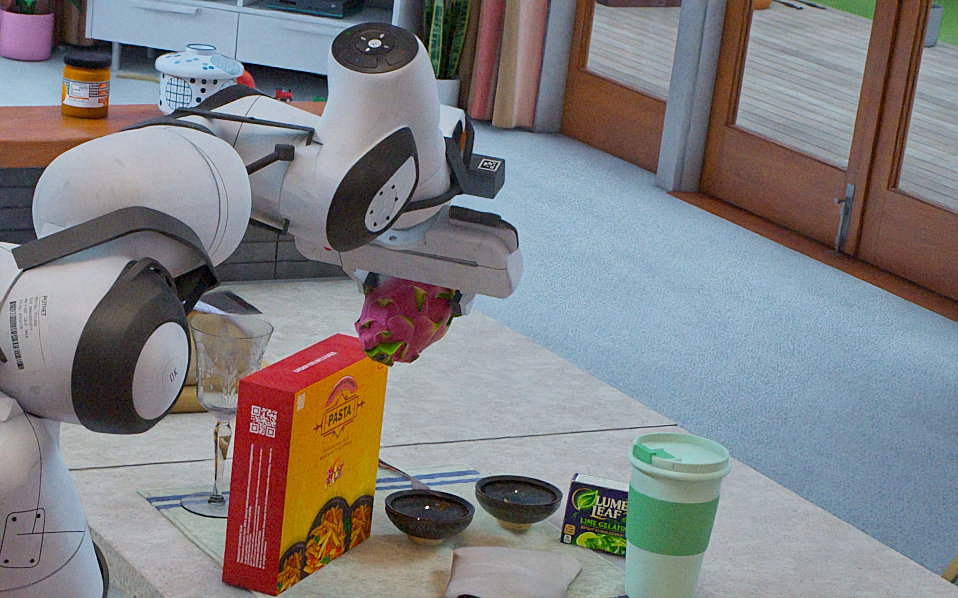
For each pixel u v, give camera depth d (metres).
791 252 7.821
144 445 2.962
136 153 1.789
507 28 8.964
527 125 9.172
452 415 3.155
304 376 2.532
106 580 1.883
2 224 3.455
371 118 2.041
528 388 3.282
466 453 3.025
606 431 3.143
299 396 2.491
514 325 6.836
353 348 2.634
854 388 6.541
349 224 2.046
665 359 6.650
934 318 7.235
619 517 2.733
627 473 3.003
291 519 2.546
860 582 2.732
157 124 1.934
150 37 9.501
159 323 1.722
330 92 2.052
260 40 9.339
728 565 2.749
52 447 1.774
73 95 3.522
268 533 2.542
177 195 1.798
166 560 2.636
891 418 6.327
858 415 6.329
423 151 2.114
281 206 2.061
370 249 2.254
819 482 5.833
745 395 6.411
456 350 3.414
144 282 1.738
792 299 7.307
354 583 2.612
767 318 7.098
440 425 3.115
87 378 1.713
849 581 2.732
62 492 1.781
